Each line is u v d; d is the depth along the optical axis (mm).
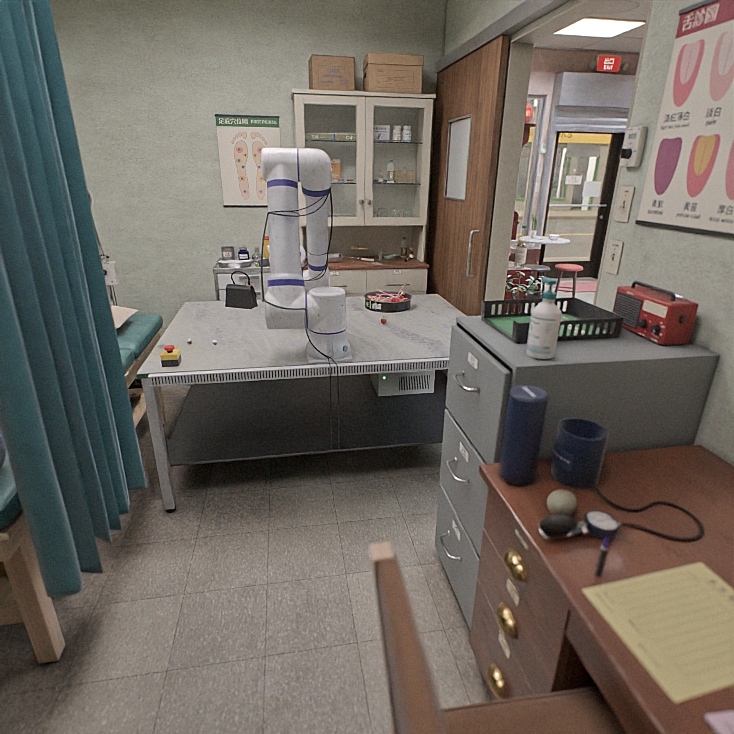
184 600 1792
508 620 1212
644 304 1442
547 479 1244
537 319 1250
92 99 3117
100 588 1838
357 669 1552
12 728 1377
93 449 1385
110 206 3361
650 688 741
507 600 1238
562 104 6018
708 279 1363
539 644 1082
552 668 1030
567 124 6247
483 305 1580
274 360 2123
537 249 6406
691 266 1417
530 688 1138
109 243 3446
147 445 2791
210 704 1445
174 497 2257
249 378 2030
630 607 878
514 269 3350
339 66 3065
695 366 1335
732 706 717
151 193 3375
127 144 3242
